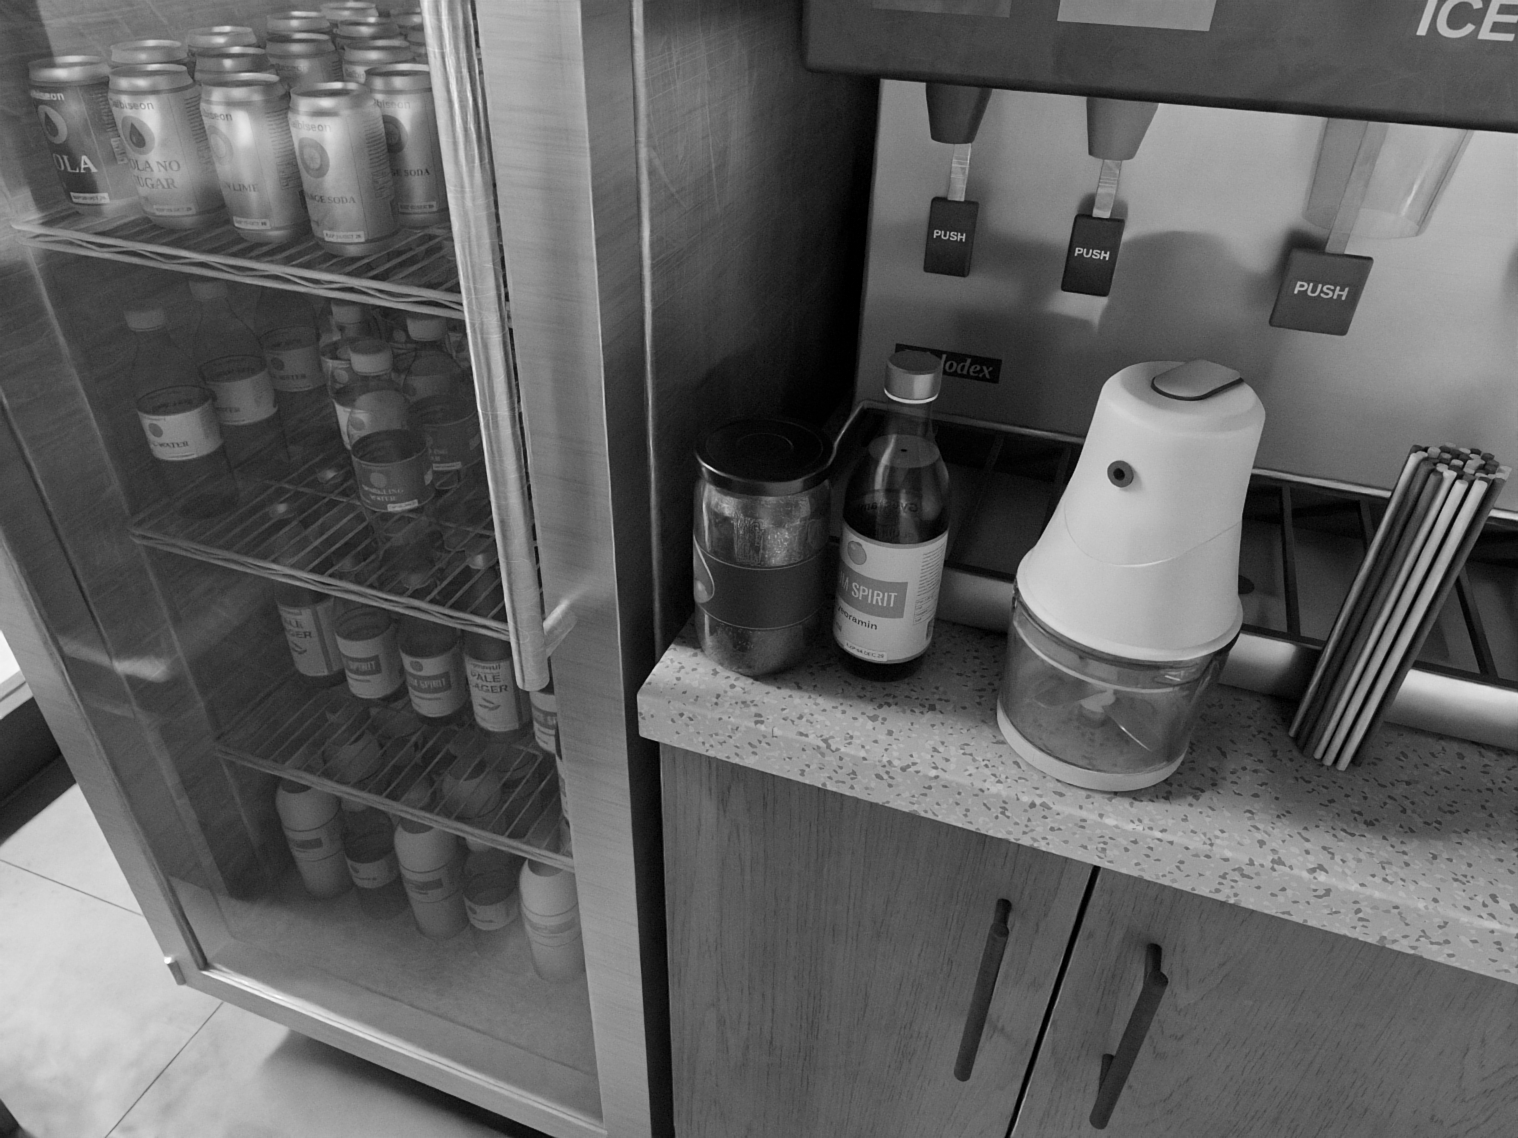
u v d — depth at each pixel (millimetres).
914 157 815
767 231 820
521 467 609
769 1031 889
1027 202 804
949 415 917
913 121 801
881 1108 893
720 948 847
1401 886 570
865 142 1031
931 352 897
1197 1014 694
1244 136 731
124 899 1630
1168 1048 723
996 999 759
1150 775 616
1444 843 594
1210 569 543
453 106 489
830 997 831
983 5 568
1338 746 632
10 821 1752
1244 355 809
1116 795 620
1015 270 835
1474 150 689
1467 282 731
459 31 473
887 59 600
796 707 678
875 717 671
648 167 605
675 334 695
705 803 755
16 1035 1446
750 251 794
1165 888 644
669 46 594
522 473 612
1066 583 570
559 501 681
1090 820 609
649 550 746
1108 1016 726
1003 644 733
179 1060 1421
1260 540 833
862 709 677
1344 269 705
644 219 619
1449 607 764
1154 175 764
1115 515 540
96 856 1696
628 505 693
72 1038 1444
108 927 1588
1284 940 633
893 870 723
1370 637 592
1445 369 766
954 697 688
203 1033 1452
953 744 653
